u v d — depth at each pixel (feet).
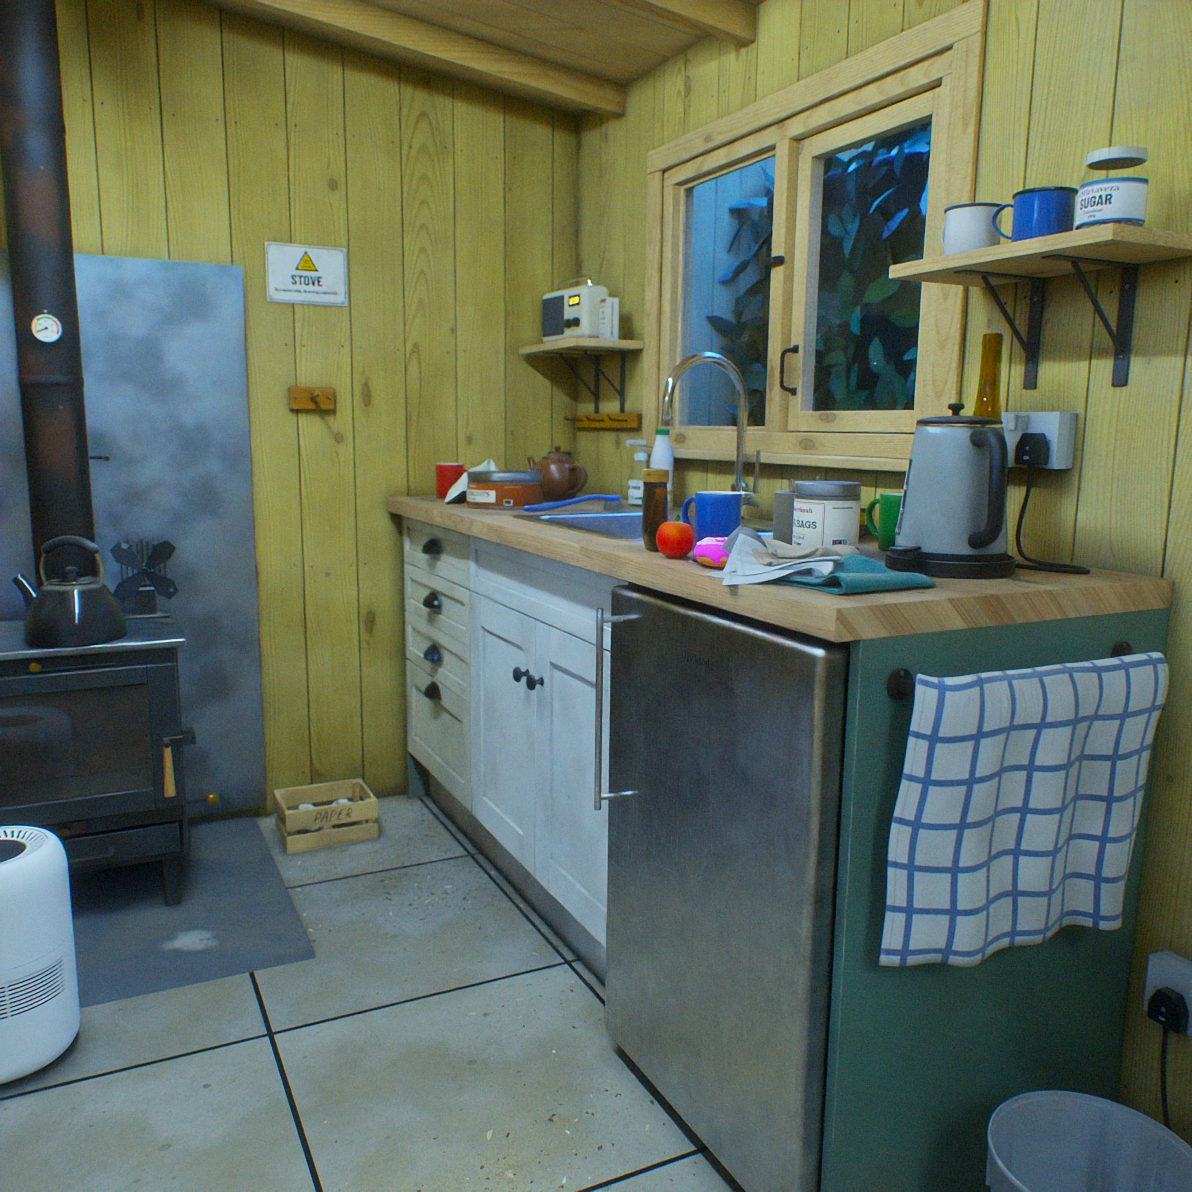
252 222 8.713
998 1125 4.163
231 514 8.908
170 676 7.310
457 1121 5.396
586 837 6.412
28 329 7.278
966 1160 4.731
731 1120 4.786
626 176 9.079
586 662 6.183
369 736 9.894
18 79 6.995
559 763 6.716
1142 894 4.988
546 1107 5.514
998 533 4.498
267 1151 5.158
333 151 8.910
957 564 4.659
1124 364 4.873
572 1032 6.199
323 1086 5.668
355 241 9.111
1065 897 4.391
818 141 6.901
